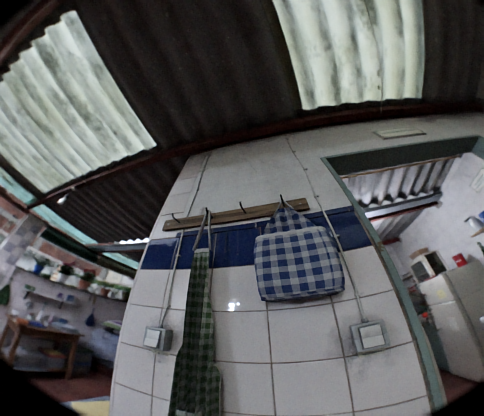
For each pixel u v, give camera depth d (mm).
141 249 2402
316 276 342
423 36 591
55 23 416
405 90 963
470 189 1233
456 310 890
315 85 992
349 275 380
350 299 337
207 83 960
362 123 1039
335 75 896
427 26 544
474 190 1175
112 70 799
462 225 1389
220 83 940
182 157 1363
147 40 693
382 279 348
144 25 613
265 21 659
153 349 304
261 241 452
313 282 334
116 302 2400
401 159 803
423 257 1839
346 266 401
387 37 680
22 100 731
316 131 1071
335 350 249
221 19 623
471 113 879
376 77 888
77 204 1749
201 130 1229
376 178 1612
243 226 598
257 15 614
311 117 1070
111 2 420
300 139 1025
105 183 1493
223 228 611
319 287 324
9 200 1355
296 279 348
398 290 310
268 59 829
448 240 1623
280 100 1040
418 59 732
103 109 983
